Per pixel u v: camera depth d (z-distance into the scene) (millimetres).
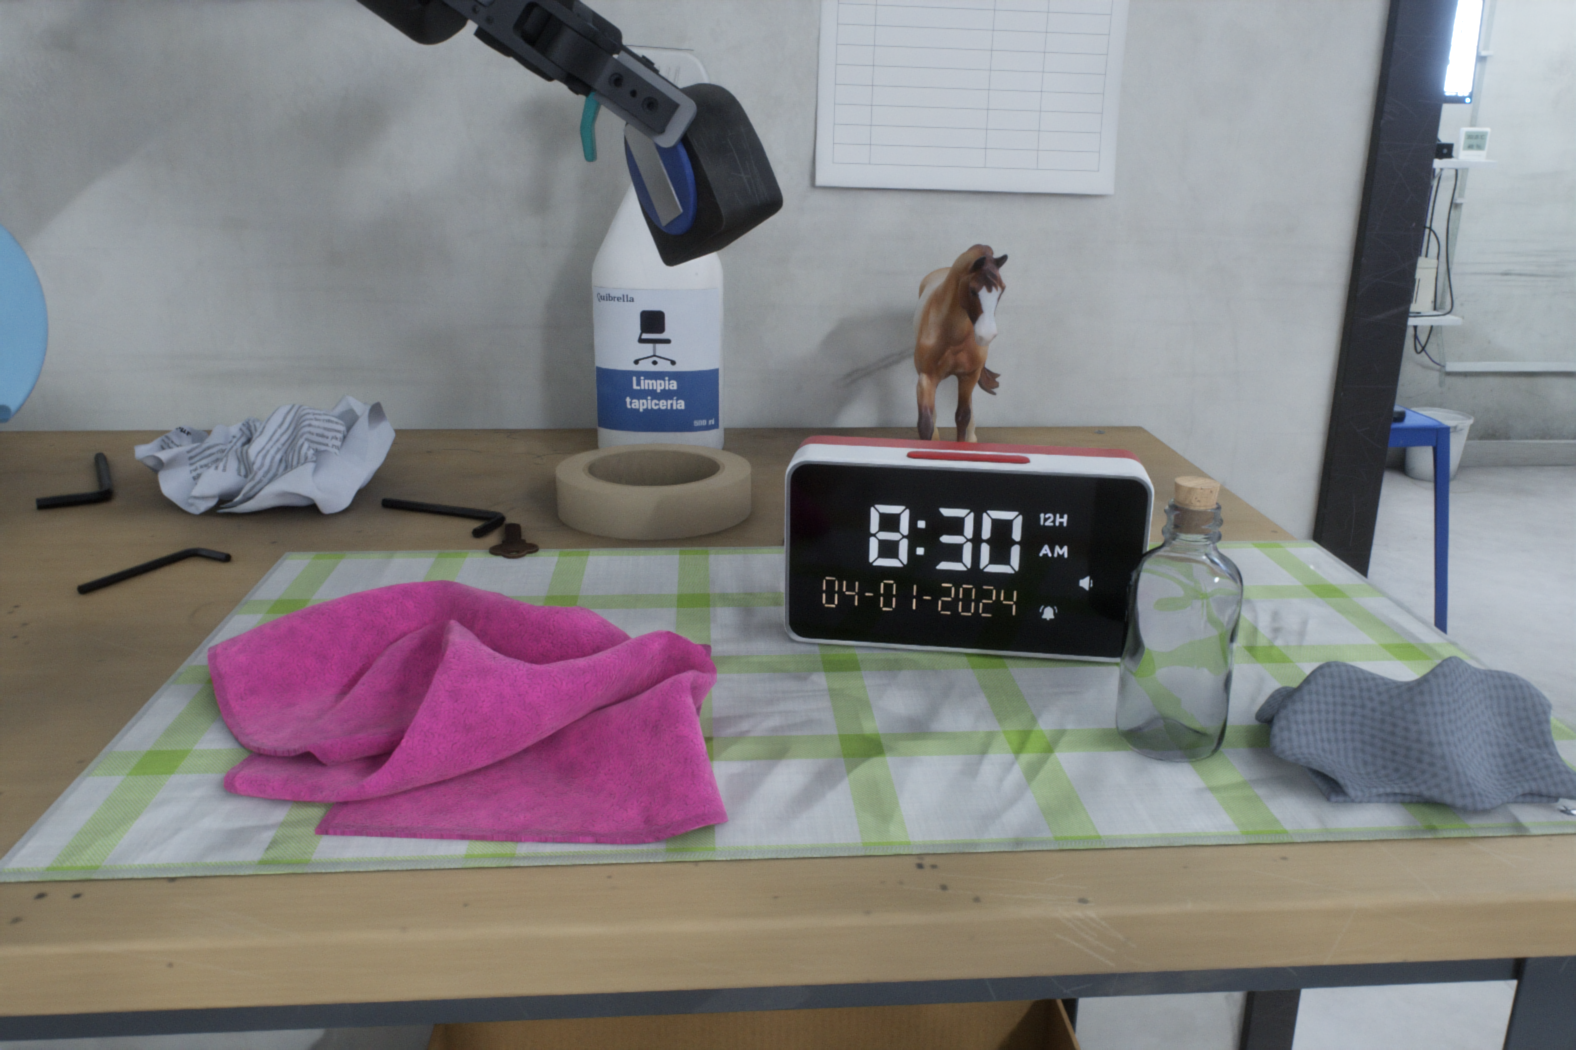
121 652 540
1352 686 448
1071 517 522
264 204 885
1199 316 961
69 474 794
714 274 817
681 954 369
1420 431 2508
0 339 441
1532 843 414
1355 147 932
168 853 395
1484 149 3389
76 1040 1076
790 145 900
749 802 430
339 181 884
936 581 538
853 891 383
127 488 767
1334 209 945
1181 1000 1154
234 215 885
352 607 504
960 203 922
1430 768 430
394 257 902
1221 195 935
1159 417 983
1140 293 952
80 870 386
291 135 872
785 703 502
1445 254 3739
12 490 760
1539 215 3726
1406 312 961
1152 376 973
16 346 447
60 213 876
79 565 640
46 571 631
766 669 532
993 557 531
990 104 901
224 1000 362
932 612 542
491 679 425
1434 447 2571
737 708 497
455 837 404
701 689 442
